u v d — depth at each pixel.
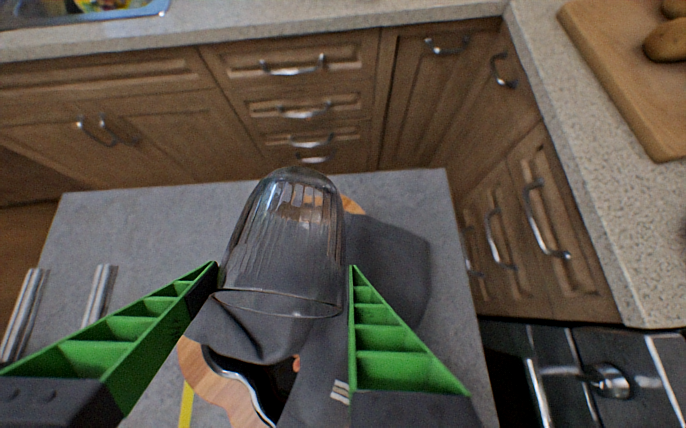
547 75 0.459
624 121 0.419
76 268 0.463
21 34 0.586
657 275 0.339
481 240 0.767
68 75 0.673
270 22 0.551
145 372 0.100
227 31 0.564
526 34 0.496
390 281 0.312
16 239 1.431
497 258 0.612
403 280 0.315
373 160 1.143
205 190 0.502
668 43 0.399
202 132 0.909
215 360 0.292
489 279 0.733
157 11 0.578
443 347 0.387
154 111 0.803
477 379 0.371
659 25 0.455
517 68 0.555
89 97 0.740
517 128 0.568
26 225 1.457
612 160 0.397
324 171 1.214
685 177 0.381
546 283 0.512
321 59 0.650
